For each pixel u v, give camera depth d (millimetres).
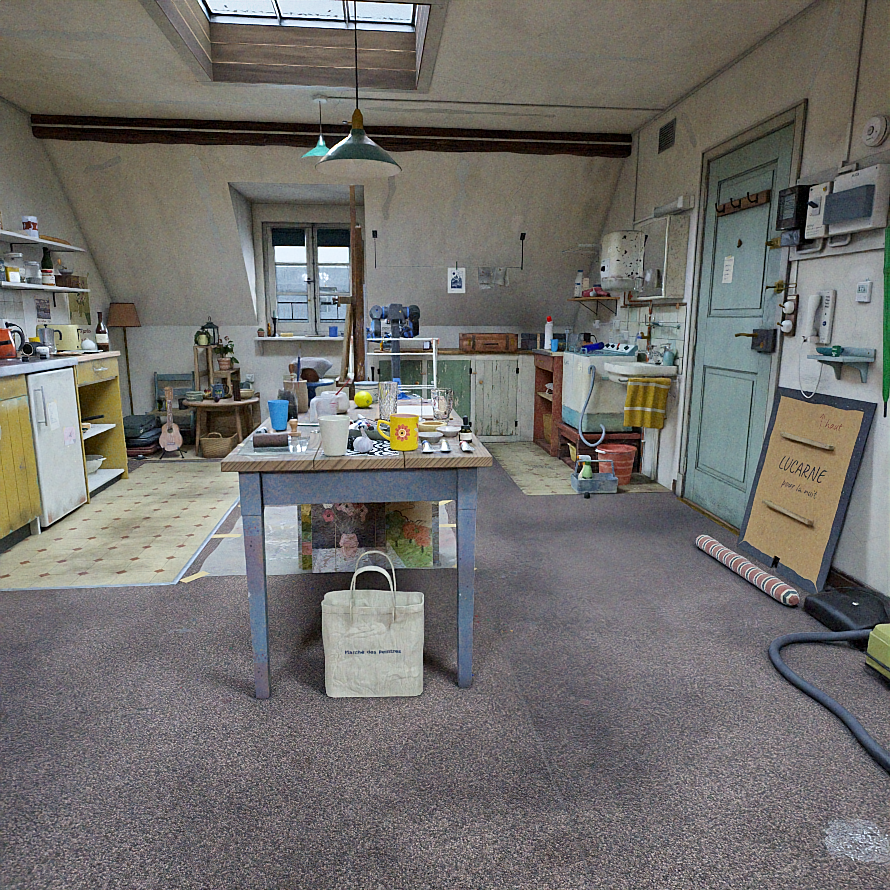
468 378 5890
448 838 1444
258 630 1923
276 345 6219
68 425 3732
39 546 3261
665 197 4370
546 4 2887
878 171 2413
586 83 3859
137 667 2143
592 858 1392
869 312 2574
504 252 5705
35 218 4169
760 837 1450
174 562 3055
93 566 3003
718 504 3753
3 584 2798
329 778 1631
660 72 3682
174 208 5133
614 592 2741
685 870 1363
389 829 1469
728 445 3643
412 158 4950
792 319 3031
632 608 2590
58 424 3614
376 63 3872
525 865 1374
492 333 5980
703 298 3884
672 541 3368
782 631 2404
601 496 4212
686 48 3353
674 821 1495
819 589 2692
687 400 4080
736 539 3402
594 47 3345
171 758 1702
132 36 3232
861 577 2641
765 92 3233
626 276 4664
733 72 3518
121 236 5297
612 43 3295
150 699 1964
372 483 1885
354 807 1535
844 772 1658
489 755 1718
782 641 2276
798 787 1605
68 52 3431
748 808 1536
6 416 3124
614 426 4760
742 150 3445
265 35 3782
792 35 3017
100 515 3771
